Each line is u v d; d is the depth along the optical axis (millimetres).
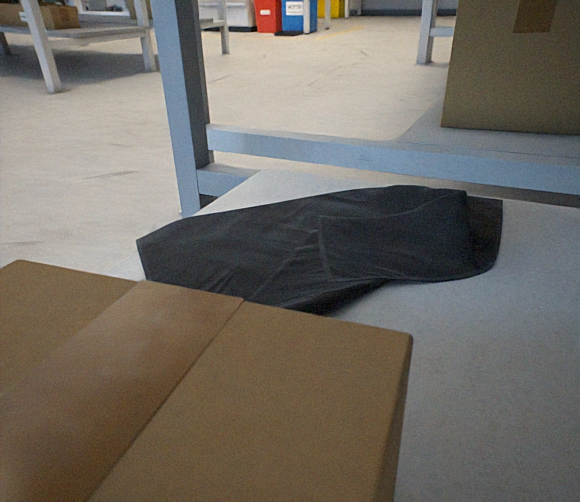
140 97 2040
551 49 765
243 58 3047
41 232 935
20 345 173
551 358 339
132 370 160
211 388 153
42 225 962
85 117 1741
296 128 1579
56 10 2267
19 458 132
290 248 482
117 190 1121
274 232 514
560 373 326
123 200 1069
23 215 1005
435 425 289
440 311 388
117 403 148
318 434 137
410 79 2303
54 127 1622
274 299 401
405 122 1616
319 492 121
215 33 4546
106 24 2584
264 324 181
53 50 3443
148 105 1905
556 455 272
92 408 146
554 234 501
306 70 2601
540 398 307
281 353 166
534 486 256
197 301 194
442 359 339
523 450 274
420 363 336
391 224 493
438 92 2026
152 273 444
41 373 160
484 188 1094
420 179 1152
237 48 3507
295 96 2020
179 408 146
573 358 339
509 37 777
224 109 1832
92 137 1513
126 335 176
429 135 829
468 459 269
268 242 494
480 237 495
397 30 4474
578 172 678
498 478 259
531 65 783
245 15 4467
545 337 359
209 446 134
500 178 722
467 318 380
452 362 336
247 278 434
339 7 6024
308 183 643
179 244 493
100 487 124
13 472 129
